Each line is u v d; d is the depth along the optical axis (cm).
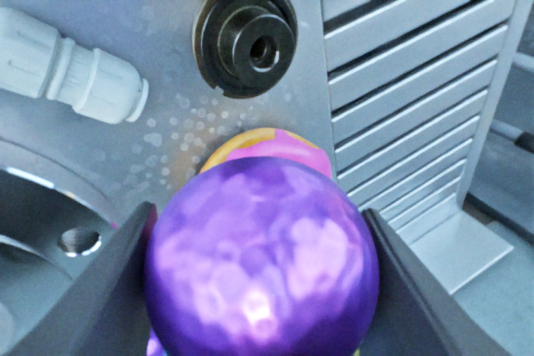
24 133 14.6
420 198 38.7
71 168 16.6
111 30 14.0
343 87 22.5
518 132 46.2
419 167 35.3
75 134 15.7
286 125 21.8
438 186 39.2
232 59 14.0
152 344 23.8
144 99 14.0
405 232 42.4
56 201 14.9
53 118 14.8
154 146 18.1
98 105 12.8
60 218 15.5
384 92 24.9
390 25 21.3
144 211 6.0
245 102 19.2
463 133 34.5
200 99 17.8
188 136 18.7
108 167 17.5
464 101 31.6
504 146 53.0
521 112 57.5
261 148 18.1
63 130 15.3
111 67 12.8
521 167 49.4
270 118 20.8
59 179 15.2
